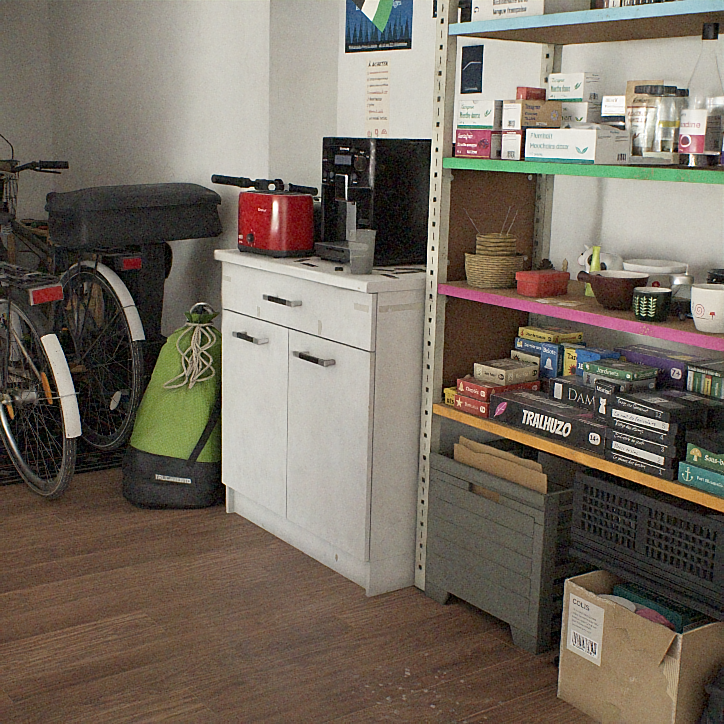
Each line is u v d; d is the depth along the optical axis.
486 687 2.523
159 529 3.458
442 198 2.820
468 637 2.770
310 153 4.140
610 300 2.465
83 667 2.568
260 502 3.397
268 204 3.235
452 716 2.393
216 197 4.150
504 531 2.724
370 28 3.952
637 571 2.407
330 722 2.356
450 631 2.801
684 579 2.288
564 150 2.521
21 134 5.716
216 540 3.378
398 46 3.833
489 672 2.593
